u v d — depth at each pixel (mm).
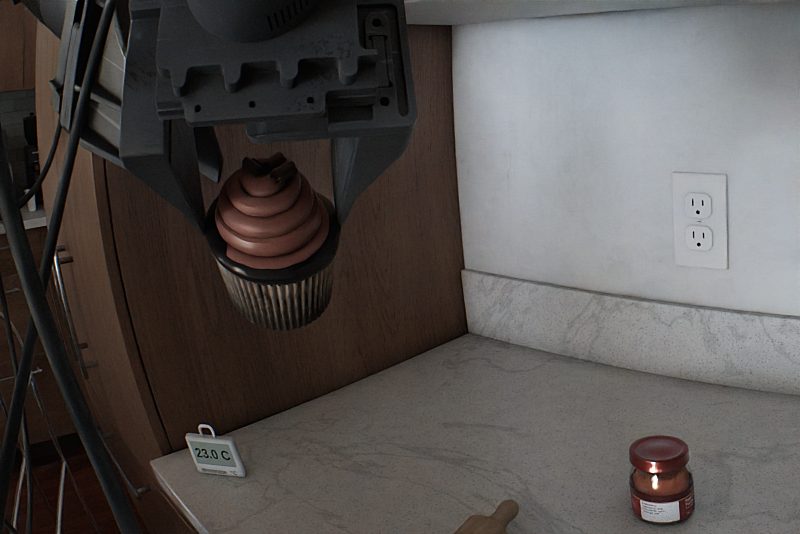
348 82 192
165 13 158
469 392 812
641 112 896
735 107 849
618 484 624
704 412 790
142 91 163
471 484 596
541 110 953
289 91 181
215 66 165
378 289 860
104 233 455
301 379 712
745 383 853
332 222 254
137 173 162
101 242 453
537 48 949
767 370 840
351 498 525
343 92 193
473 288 1009
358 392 765
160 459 457
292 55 181
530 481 617
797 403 808
